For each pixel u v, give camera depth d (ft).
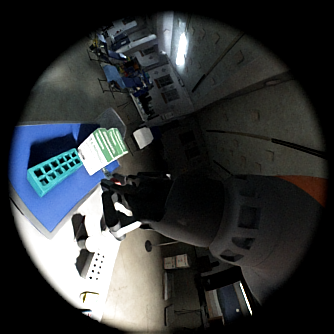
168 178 0.516
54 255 0.341
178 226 0.208
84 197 0.743
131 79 7.430
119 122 3.330
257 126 5.857
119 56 5.235
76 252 0.630
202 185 0.242
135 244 4.528
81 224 0.937
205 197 0.213
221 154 17.022
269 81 1.878
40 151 0.323
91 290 0.420
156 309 2.035
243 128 8.038
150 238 6.347
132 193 0.308
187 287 6.701
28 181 0.206
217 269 14.640
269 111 3.770
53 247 0.383
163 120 14.188
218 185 0.238
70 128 0.683
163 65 14.500
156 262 5.233
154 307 2.087
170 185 0.402
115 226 0.187
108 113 2.582
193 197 0.219
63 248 0.495
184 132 24.012
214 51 4.057
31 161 0.240
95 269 0.635
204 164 28.613
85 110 3.643
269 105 3.478
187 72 11.450
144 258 4.456
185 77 13.386
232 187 0.220
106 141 0.796
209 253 19.741
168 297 3.301
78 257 0.611
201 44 4.294
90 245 0.742
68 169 0.514
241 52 2.284
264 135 5.459
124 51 6.773
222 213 0.183
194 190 0.231
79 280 0.402
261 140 6.089
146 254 4.860
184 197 0.224
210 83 8.458
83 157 0.812
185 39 4.984
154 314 1.678
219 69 5.590
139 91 14.169
